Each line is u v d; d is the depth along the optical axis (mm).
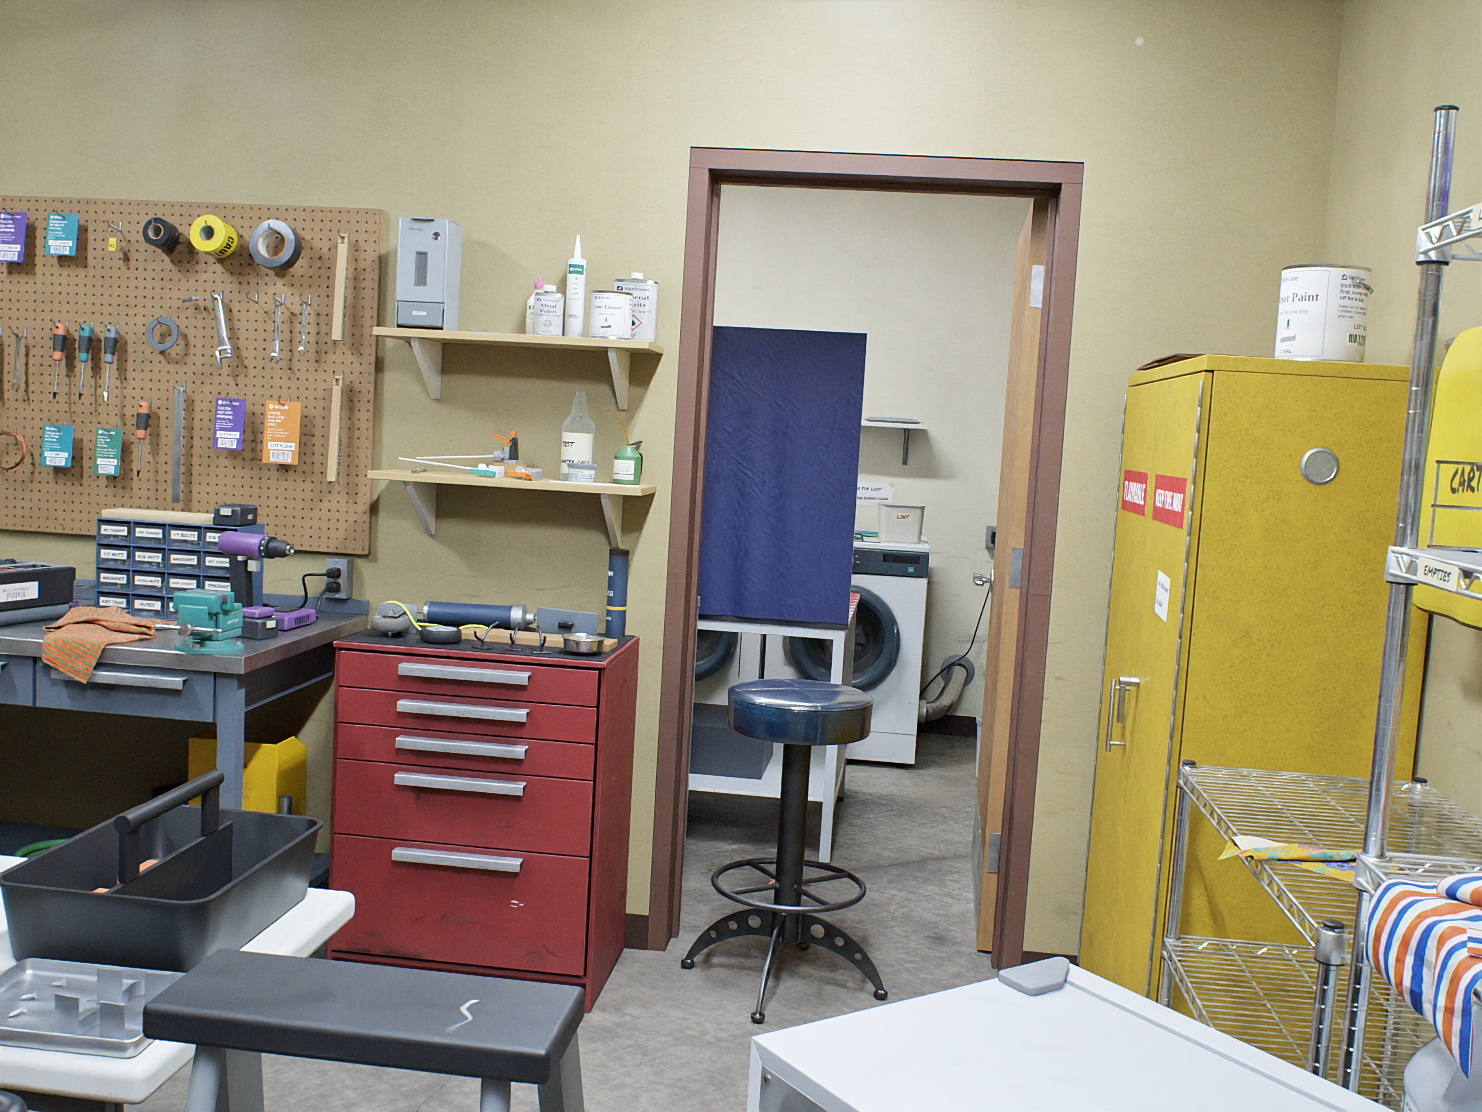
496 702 3374
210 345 3844
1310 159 3512
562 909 3399
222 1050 1271
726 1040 3327
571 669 3348
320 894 2053
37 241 3876
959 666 6836
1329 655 2680
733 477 4608
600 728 3370
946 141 3608
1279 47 3498
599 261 3732
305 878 2014
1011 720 3819
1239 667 2701
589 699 3348
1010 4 3562
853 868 4712
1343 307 2681
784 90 3642
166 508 3897
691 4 3650
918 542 6218
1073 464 3639
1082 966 3623
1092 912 3527
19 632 3265
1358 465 2646
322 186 3799
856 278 6813
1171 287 3576
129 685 3190
